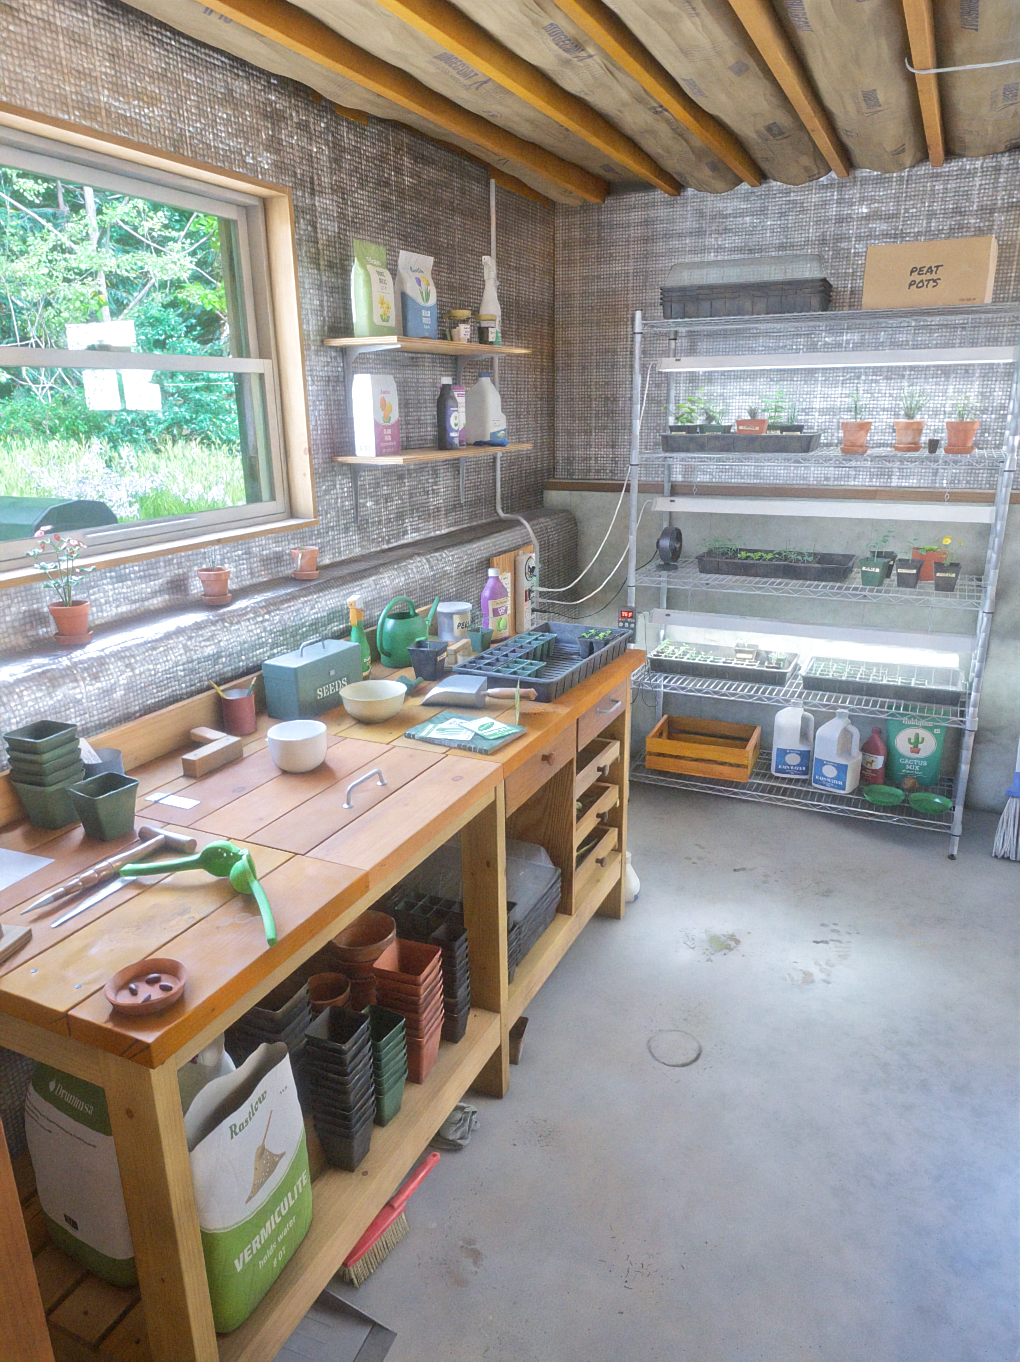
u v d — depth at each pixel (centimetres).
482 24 198.2
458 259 308.9
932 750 341.0
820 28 197.3
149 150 191.1
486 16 192.7
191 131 201.3
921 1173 190.9
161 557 207.9
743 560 331.5
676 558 352.5
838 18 192.4
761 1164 193.6
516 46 209.3
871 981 253.3
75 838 152.6
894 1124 203.7
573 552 392.5
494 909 197.9
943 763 356.5
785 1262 171.7
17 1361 94.7
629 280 367.0
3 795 156.5
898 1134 201.0
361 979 195.0
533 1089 215.4
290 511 257.0
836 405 347.5
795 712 350.5
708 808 360.9
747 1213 182.1
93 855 146.8
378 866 143.6
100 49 178.8
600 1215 182.0
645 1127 203.8
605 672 241.0
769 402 357.1
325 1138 162.4
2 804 156.6
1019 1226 178.6
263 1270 139.5
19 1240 93.1
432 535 314.7
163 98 193.5
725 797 370.6
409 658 246.7
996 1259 171.9
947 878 306.5
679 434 326.7
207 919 128.2
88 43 176.5
